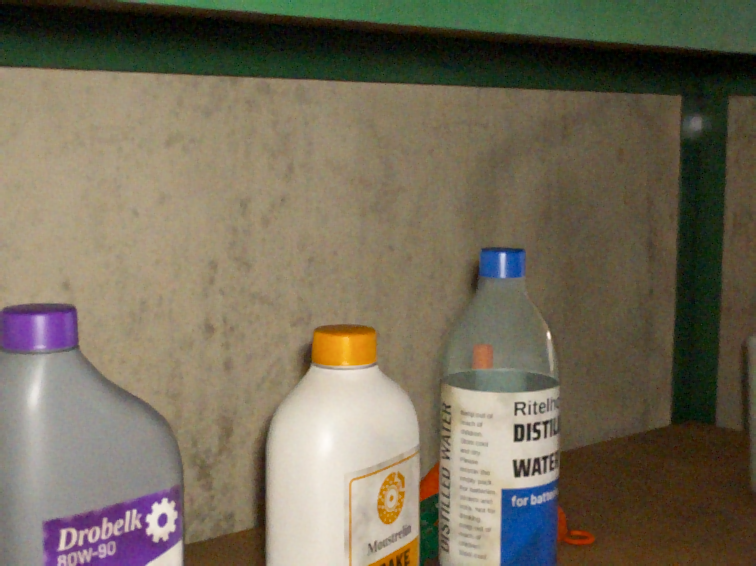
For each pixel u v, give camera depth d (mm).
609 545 948
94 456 592
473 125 1159
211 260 983
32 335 577
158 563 627
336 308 1072
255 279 1012
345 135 1059
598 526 994
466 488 795
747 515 1025
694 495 1081
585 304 1293
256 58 944
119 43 867
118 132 918
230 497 1018
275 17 892
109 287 925
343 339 670
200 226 973
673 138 1364
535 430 787
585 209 1277
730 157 1439
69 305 602
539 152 1223
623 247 1325
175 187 954
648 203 1346
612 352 1330
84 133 900
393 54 1033
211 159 973
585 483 1117
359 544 660
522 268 800
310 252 1047
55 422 578
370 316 1098
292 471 653
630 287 1340
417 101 1110
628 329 1345
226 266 992
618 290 1327
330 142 1049
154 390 960
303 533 653
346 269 1075
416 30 997
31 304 604
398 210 1108
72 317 590
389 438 677
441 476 818
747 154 1461
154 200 943
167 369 966
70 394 584
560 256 1259
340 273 1071
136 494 613
